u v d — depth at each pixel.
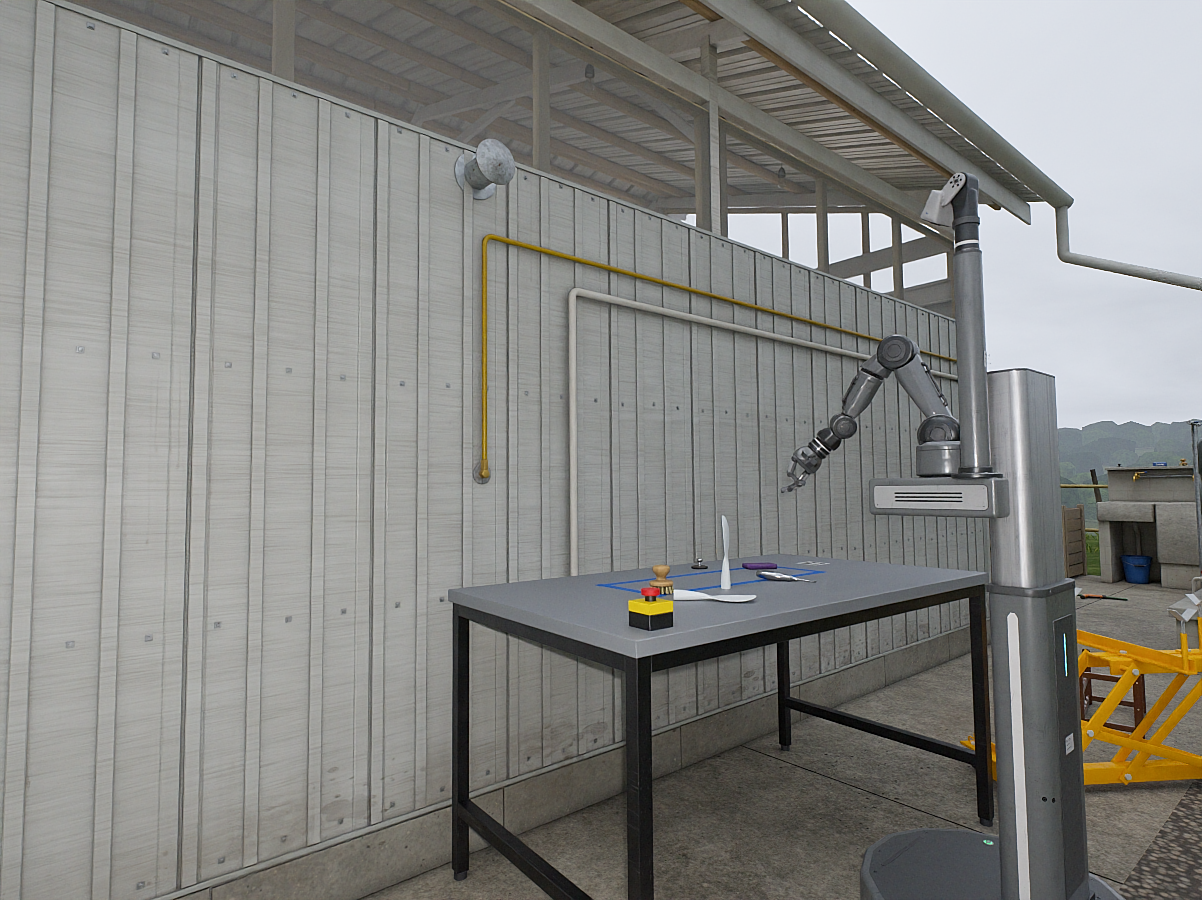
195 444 1.613
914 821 2.194
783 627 1.571
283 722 1.714
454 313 2.086
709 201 3.006
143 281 1.568
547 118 2.428
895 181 5.186
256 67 4.917
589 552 2.384
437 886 1.860
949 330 4.414
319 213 1.829
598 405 2.445
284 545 1.736
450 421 2.059
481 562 2.103
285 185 1.782
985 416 1.314
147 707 1.532
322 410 1.808
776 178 5.634
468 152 2.139
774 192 6.300
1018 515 1.319
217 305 1.665
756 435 3.039
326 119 1.854
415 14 3.608
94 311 1.506
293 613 1.742
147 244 1.577
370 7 3.821
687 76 2.935
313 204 1.827
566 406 2.350
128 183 1.552
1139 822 2.174
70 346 1.475
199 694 1.592
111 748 1.480
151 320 1.574
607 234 2.524
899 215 4.170
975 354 1.320
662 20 3.280
